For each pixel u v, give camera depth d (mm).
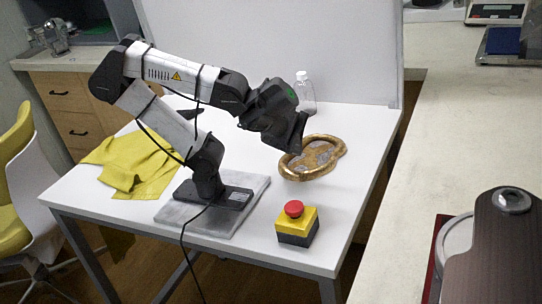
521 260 422
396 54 1173
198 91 872
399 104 1257
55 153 2687
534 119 1077
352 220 932
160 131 947
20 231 1654
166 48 1547
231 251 950
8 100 2393
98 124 2365
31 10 2407
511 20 1511
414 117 1183
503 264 422
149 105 899
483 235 455
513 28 1451
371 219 1919
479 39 1509
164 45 1543
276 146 982
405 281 763
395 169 1018
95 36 2366
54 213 1261
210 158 958
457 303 398
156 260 2192
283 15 1275
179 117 956
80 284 2152
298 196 1029
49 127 2633
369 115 1266
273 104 867
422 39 1597
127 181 1172
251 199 1025
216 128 1369
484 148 1021
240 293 1929
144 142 1375
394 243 837
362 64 1254
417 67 1422
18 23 2402
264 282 1954
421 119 1169
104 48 2233
